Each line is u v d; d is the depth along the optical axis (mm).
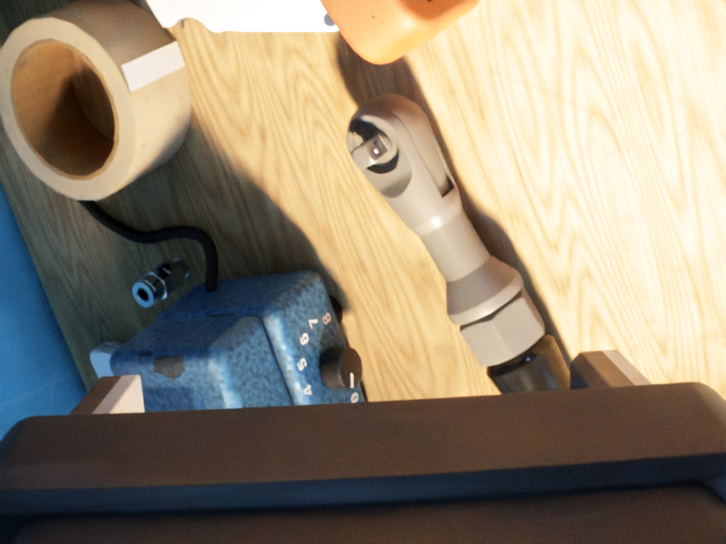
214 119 608
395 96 522
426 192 519
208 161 622
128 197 666
